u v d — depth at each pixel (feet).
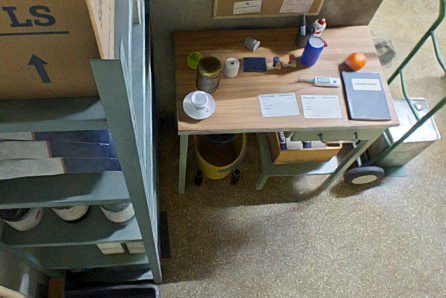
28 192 2.848
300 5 5.446
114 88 1.581
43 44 1.548
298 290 6.557
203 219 7.086
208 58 4.960
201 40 5.665
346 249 6.878
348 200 7.291
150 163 4.302
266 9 5.486
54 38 1.523
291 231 7.011
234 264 6.736
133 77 3.330
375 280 6.641
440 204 7.271
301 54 5.431
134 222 3.999
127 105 1.697
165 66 6.554
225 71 5.320
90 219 4.009
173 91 7.216
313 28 5.182
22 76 1.717
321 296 6.517
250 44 5.496
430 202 7.288
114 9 2.150
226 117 5.074
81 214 3.820
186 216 7.107
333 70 5.441
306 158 6.682
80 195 2.841
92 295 6.236
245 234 6.974
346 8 5.605
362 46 5.642
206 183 7.404
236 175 7.021
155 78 6.837
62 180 2.893
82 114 1.841
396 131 6.670
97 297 6.240
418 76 8.615
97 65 1.448
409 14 9.460
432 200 7.306
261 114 5.102
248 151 7.726
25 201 2.816
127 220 3.880
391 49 8.950
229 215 7.127
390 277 6.664
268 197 7.295
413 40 9.086
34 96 1.856
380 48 8.959
